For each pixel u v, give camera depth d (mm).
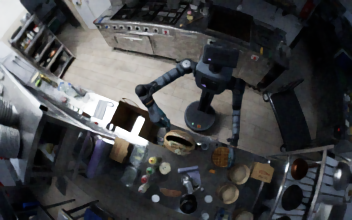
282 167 1151
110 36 2196
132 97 2326
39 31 1546
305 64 2307
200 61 836
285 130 1667
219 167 1091
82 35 3122
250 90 2206
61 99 1379
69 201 1675
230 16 1616
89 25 3011
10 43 1159
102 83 2479
